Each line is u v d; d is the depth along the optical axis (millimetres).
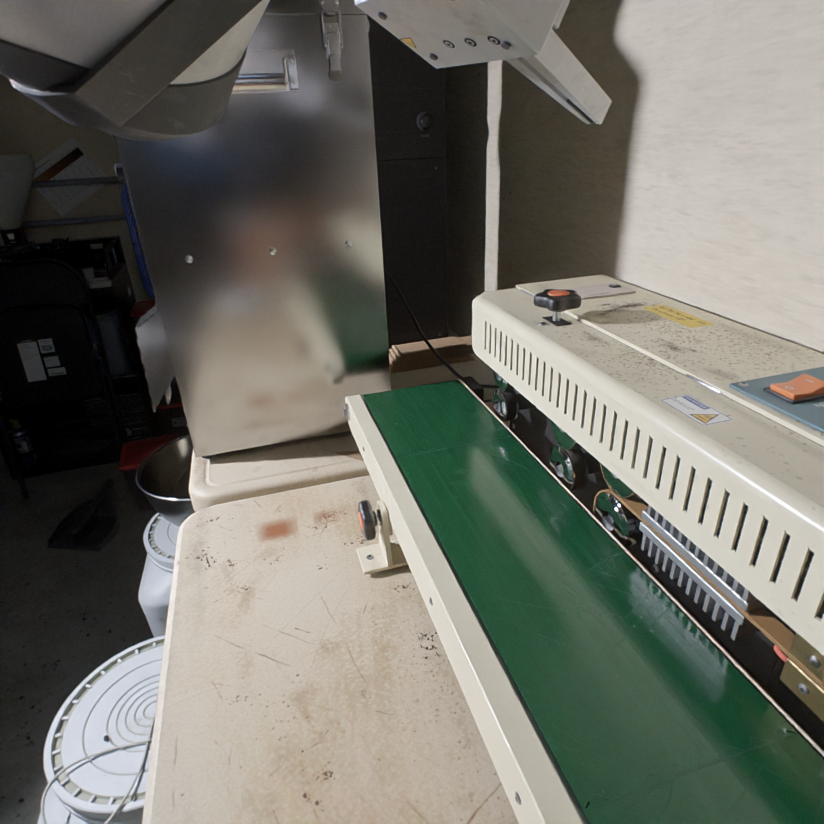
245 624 593
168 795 442
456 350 1209
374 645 561
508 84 993
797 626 327
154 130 251
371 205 796
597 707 367
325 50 702
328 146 749
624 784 324
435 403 784
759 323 577
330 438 947
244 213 755
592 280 759
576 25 783
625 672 390
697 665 392
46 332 2357
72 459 2685
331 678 530
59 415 2953
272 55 688
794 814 306
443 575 484
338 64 705
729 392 436
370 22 971
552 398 565
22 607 1891
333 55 700
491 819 416
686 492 398
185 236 747
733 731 349
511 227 1071
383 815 422
